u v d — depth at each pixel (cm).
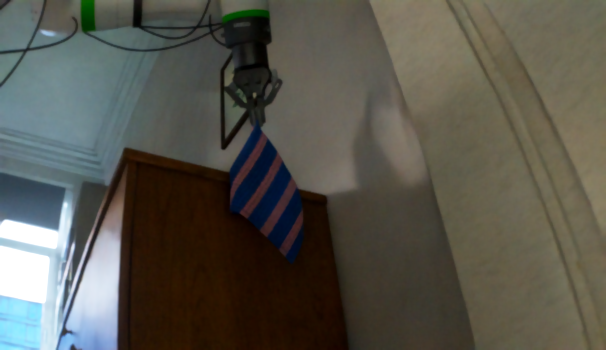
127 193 77.5
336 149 105.7
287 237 85.1
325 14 123.8
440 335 69.1
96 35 338.2
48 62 349.7
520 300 39.2
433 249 74.9
